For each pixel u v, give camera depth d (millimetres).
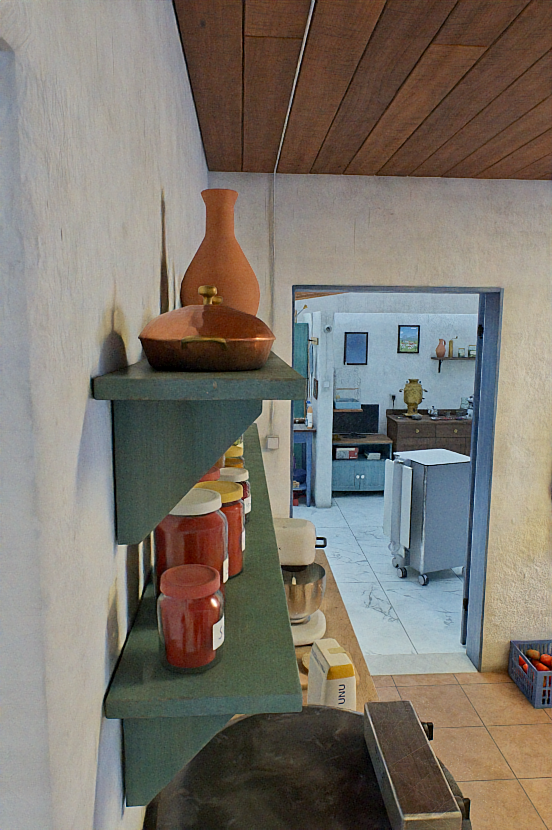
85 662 576
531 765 2554
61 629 503
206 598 696
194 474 704
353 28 1429
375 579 4415
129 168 814
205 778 975
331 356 5901
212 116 2045
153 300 1033
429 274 2916
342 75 1698
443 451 4628
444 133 2200
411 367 6739
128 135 807
